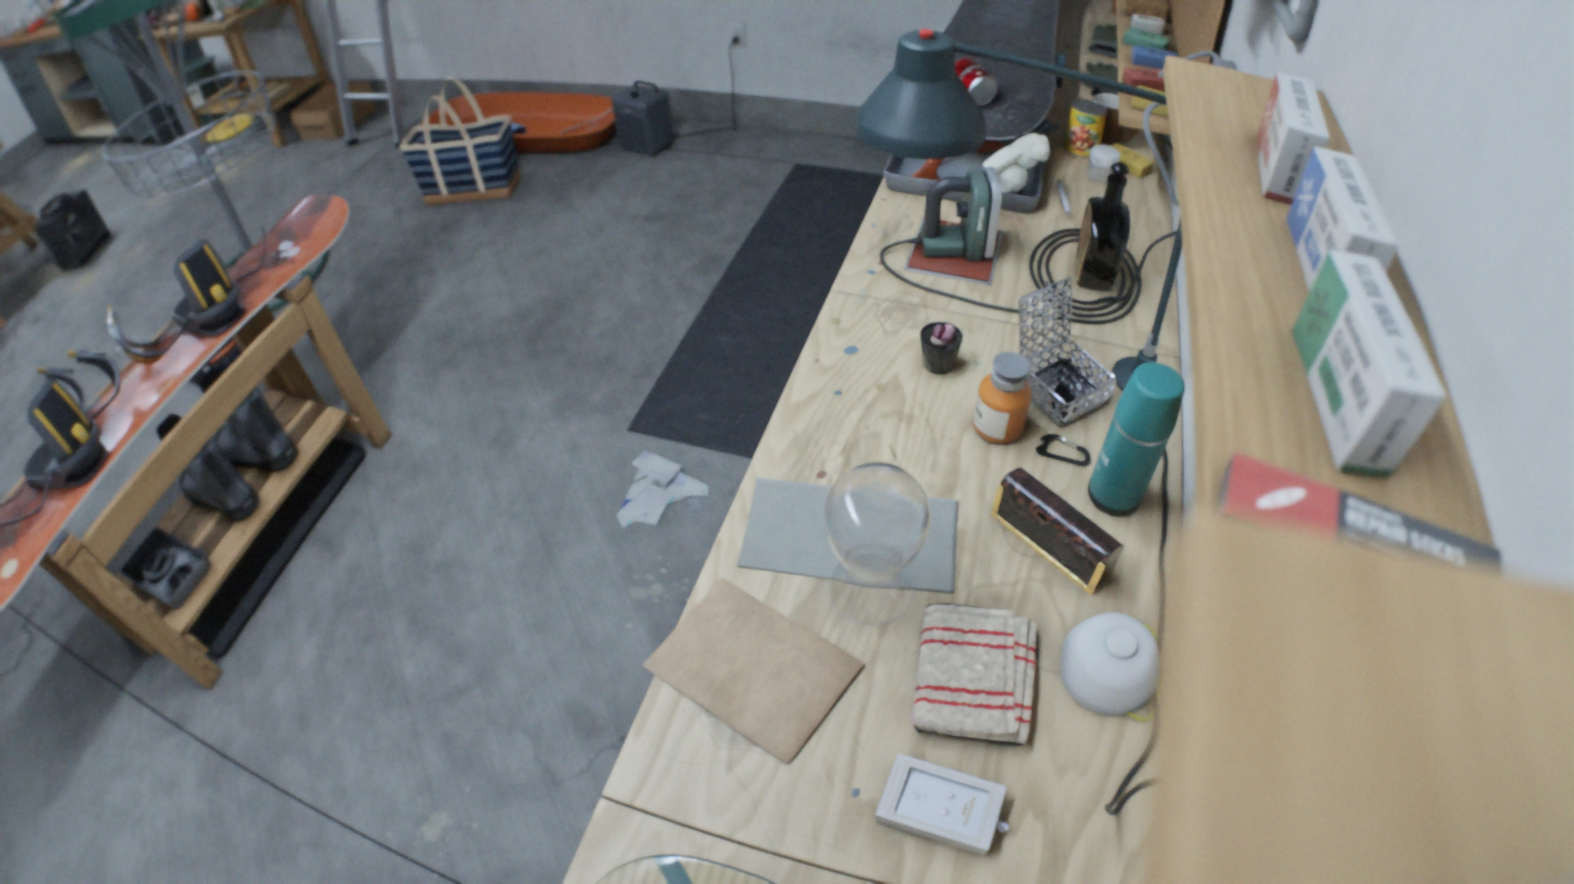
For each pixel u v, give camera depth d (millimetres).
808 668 869
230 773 1602
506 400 2434
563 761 1678
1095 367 1198
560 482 2213
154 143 4097
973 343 1236
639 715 845
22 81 3912
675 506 2155
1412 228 488
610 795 783
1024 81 1569
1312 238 473
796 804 778
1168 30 1672
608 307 2724
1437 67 458
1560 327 309
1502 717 107
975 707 814
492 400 2435
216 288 1611
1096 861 725
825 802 779
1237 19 1108
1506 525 332
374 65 3878
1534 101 338
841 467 1076
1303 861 96
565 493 2187
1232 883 95
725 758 812
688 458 2267
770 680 866
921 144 830
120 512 1437
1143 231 1448
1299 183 525
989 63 1631
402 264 2959
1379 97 560
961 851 741
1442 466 370
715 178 3284
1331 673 115
